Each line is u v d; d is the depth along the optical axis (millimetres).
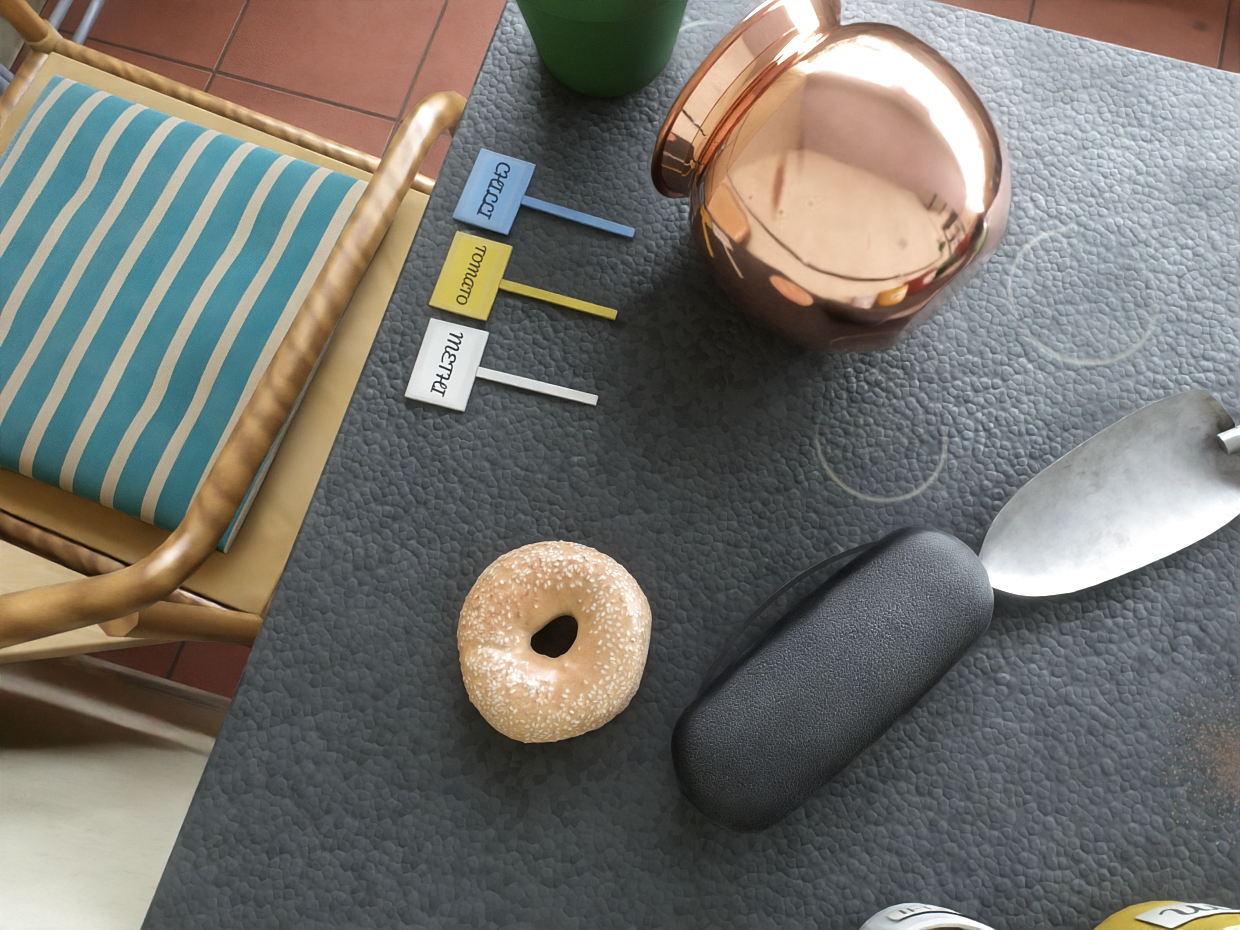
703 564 411
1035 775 390
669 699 397
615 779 388
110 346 814
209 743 834
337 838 382
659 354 436
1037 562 404
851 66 328
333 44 1410
